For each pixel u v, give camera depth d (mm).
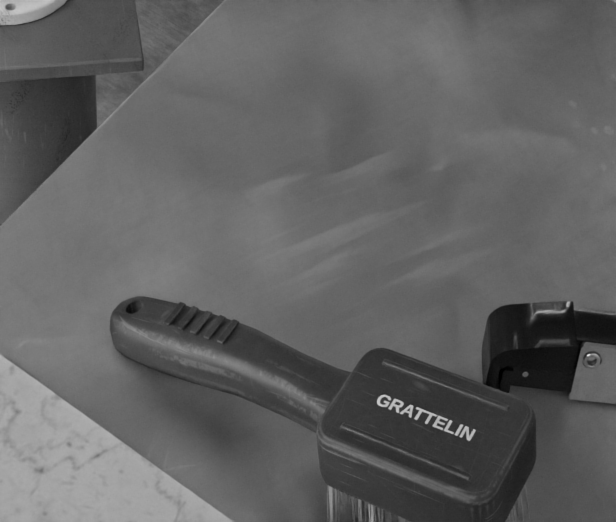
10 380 779
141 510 737
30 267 832
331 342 823
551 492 776
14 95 1262
